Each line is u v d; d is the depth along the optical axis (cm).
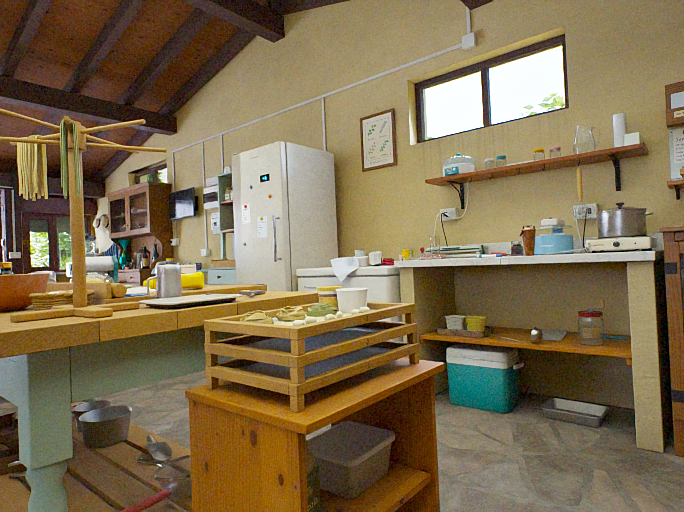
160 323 99.2
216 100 492.3
